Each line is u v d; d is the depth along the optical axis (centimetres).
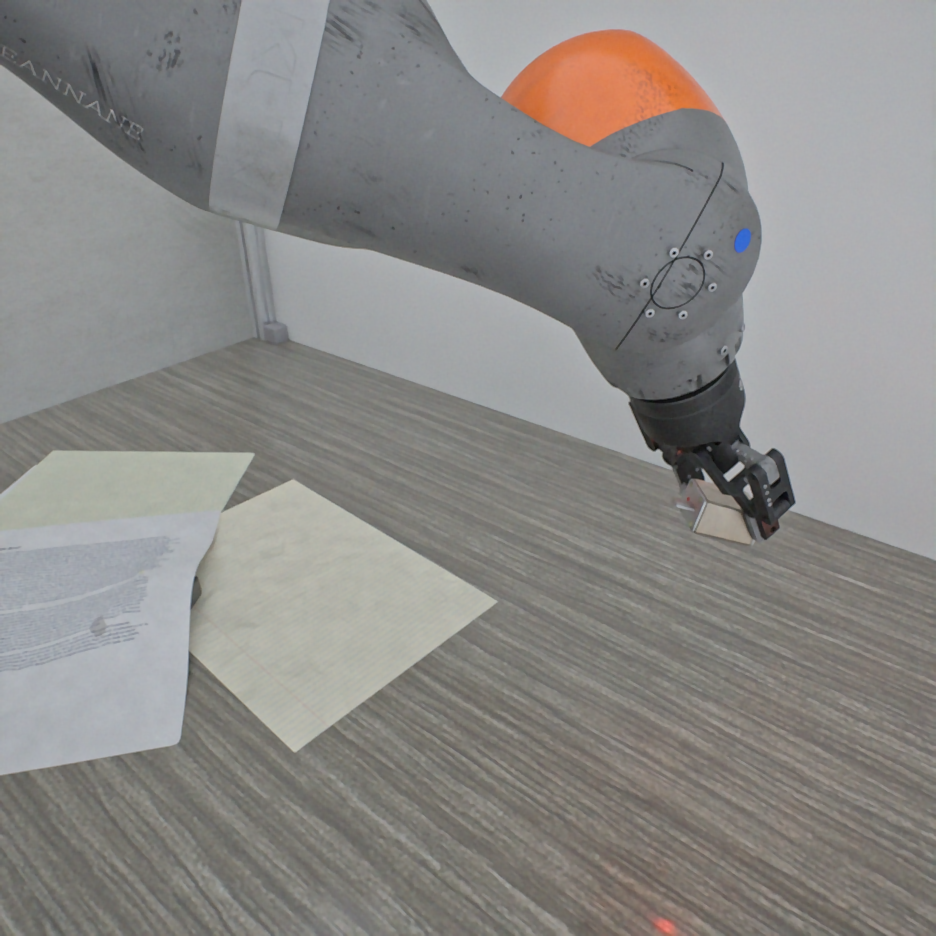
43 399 160.1
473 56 109.6
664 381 45.7
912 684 78.1
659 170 33.1
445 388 141.4
